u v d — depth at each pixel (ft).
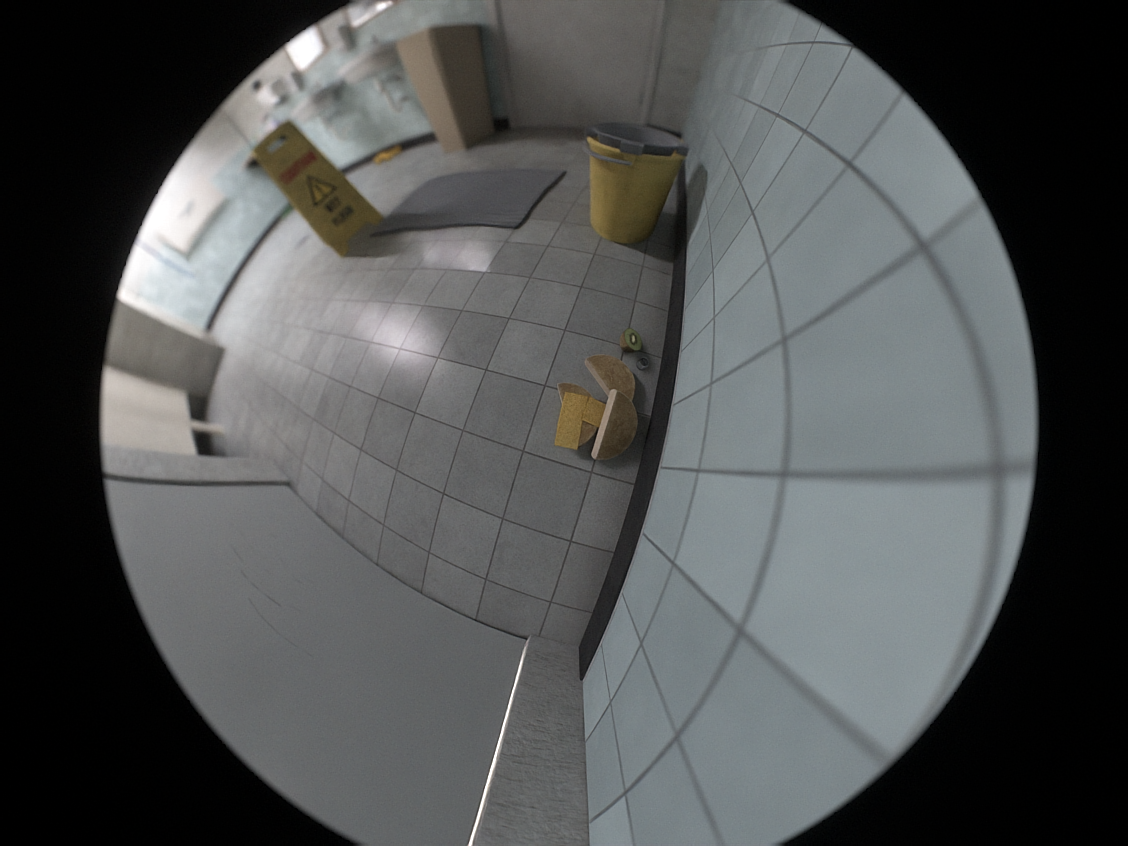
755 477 0.417
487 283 1.681
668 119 2.107
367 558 1.230
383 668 0.526
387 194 2.324
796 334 0.356
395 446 1.410
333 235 1.670
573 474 1.367
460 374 1.511
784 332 0.397
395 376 1.523
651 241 1.786
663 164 0.970
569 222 1.848
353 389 1.512
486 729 0.446
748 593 0.306
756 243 0.513
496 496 1.343
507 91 1.941
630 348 1.400
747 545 0.367
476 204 1.964
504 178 2.107
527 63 1.367
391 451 1.402
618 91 1.805
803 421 0.315
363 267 1.855
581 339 1.551
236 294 2.441
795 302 0.358
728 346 0.664
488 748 0.361
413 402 1.475
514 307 1.618
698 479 0.667
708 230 0.959
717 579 0.409
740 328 0.600
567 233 1.806
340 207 1.507
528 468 1.377
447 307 1.641
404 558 1.244
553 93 2.006
